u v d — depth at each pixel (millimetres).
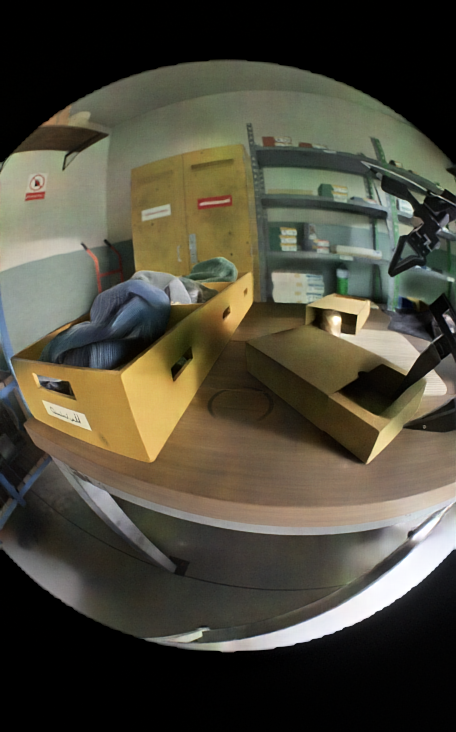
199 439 245
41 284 1418
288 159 1322
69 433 243
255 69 541
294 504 164
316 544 673
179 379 275
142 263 1694
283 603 427
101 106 796
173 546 717
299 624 108
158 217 1508
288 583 521
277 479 191
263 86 910
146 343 254
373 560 497
